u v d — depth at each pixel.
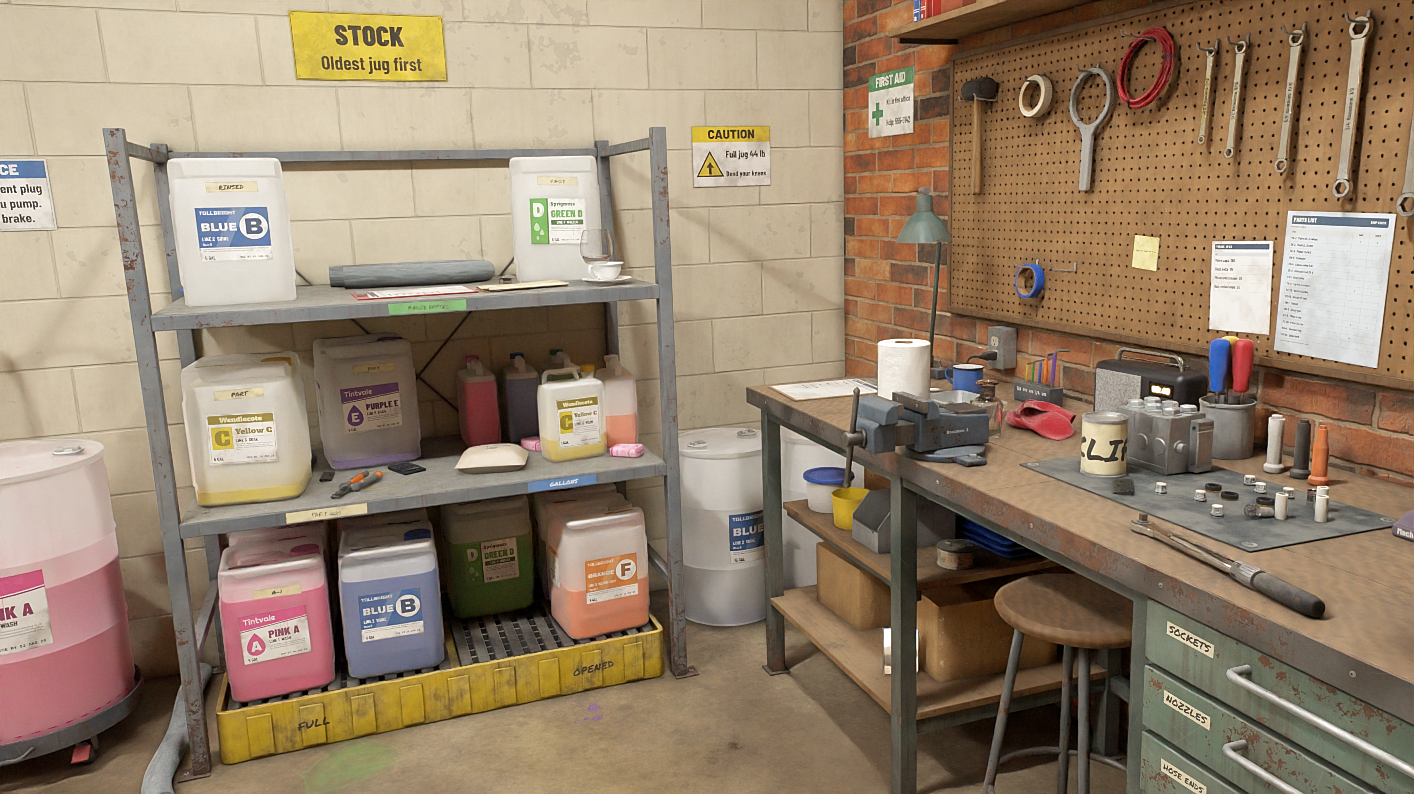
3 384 3.007
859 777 2.586
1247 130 2.102
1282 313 2.060
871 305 3.706
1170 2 2.254
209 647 3.322
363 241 3.274
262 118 3.119
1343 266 1.929
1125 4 2.418
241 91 3.088
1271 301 2.090
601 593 3.069
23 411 3.035
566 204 3.040
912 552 2.323
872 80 3.544
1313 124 1.964
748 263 3.744
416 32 3.223
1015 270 2.854
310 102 3.156
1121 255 2.464
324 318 2.617
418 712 2.898
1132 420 2.036
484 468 2.939
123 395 3.116
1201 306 2.285
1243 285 2.141
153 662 3.273
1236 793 1.433
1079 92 2.550
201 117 3.064
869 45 3.549
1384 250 1.854
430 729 2.891
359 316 2.645
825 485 2.915
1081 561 1.676
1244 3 2.084
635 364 3.658
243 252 2.624
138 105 3.005
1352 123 1.865
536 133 3.404
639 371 3.668
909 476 2.173
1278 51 2.021
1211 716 1.460
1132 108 2.347
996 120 2.877
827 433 2.534
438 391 3.434
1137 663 1.625
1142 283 2.409
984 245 2.979
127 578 3.205
